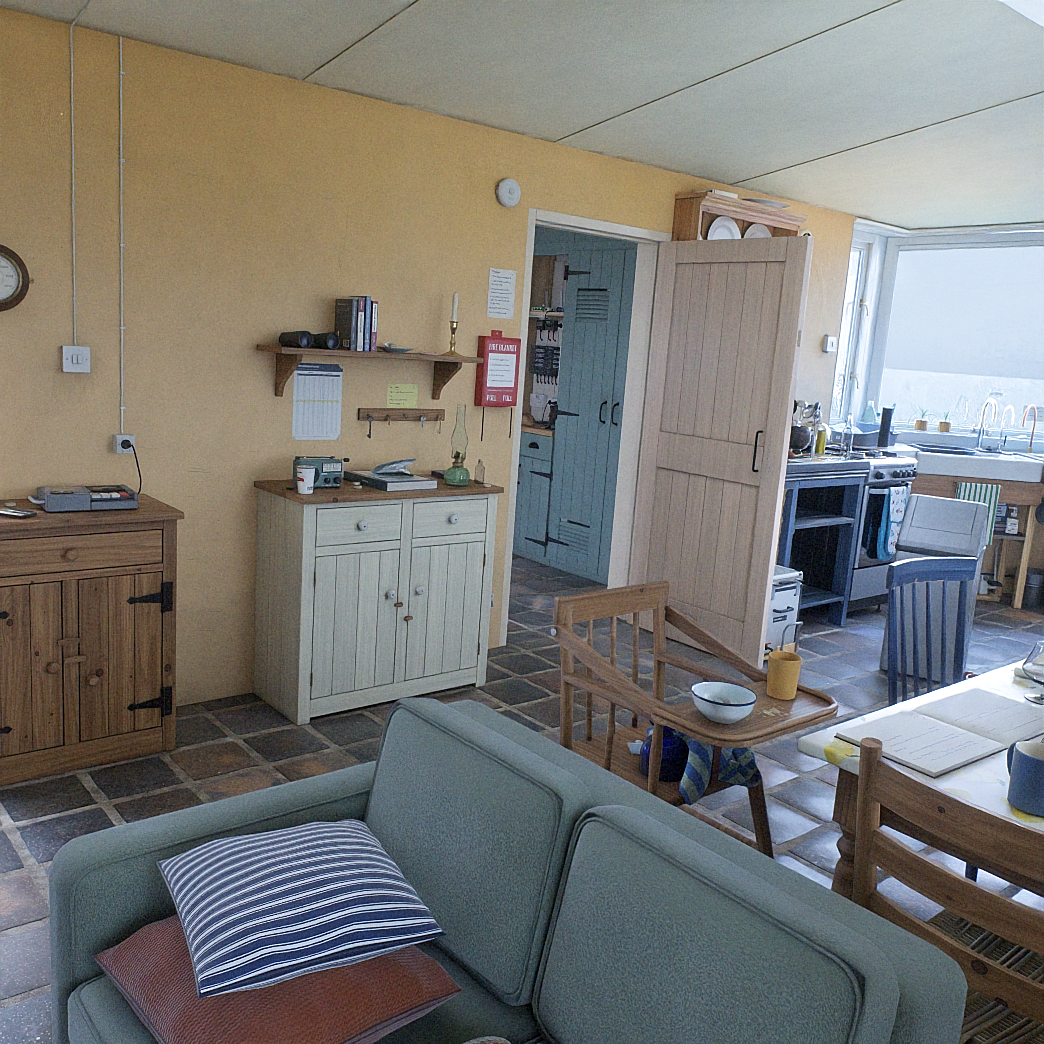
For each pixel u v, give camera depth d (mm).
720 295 4597
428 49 3306
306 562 3477
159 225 3318
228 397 3582
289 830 1528
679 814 1510
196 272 3426
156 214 3305
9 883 2478
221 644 3743
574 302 6042
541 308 6677
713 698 1943
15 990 2093
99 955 1463
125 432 3371
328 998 1335
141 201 3267
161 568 3168
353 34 3173
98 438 3318
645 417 4997
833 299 5864
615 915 1317
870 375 6486
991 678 2227
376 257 3864
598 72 3549
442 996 1430
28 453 3187
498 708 3887
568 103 3848
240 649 3798
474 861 1535
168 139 3286
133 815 2856
